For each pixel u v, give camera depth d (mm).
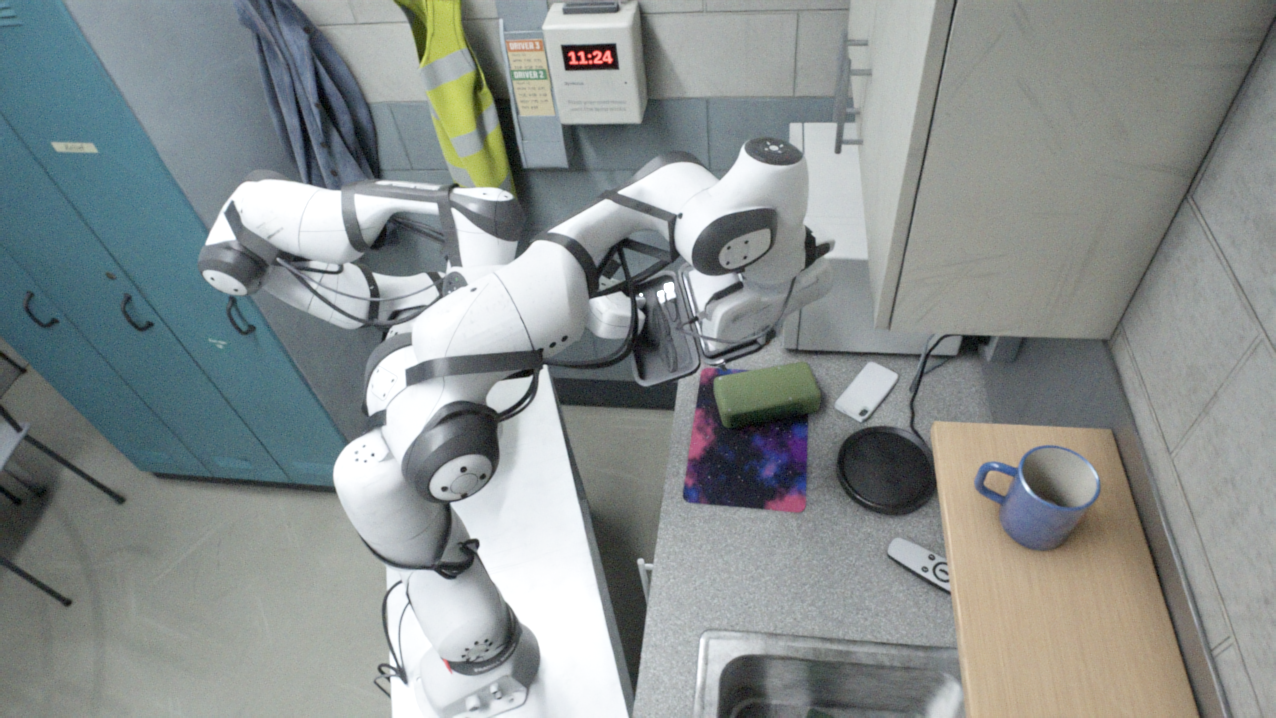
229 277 1155
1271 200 653
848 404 1489
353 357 2285
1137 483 866
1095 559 825
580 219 887
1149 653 754
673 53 1685
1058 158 782
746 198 858
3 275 1856
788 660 1188
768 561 1297
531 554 1451
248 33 1755
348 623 2245
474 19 1679
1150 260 863
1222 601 701
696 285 1217
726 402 1462
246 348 1959
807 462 1422
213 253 1142
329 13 1707
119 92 1414
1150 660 750
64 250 1755
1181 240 802
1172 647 756
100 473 2697
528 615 1370
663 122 1820
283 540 2452
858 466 1388
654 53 1690
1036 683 746
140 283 1812
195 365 2048
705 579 1285
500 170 1826
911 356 1570
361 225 1113
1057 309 938
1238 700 666
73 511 2594
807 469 1412
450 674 1212
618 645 1999
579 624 1351
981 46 705
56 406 2938
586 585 1400
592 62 1599
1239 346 693
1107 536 842
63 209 1651
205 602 2325
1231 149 714
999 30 691
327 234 1110
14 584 2417
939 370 1540
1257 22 653
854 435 1428
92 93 1403
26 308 1884
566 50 1586
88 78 1378
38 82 1398
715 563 1302
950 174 813
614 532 2377
